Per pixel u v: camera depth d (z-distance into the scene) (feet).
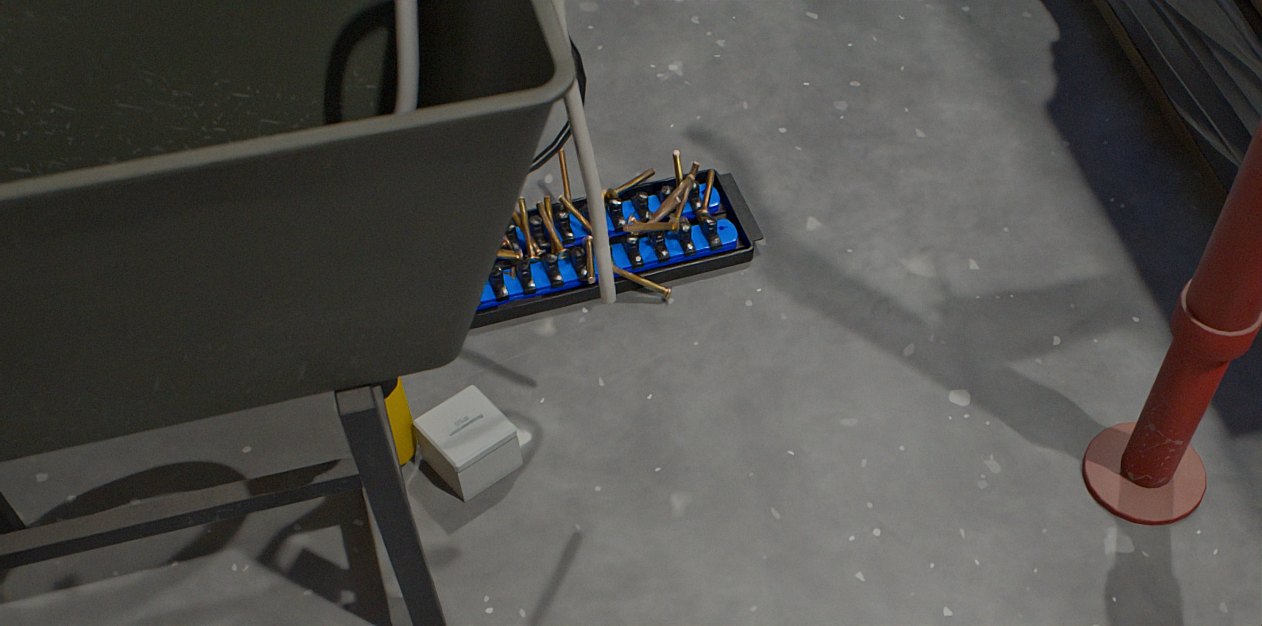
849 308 4.477
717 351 4.358
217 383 2.720
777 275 4.538
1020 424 4.261
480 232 2.481
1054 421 4.273
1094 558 4.017
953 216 4.715
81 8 2.809
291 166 2.142
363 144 2.143
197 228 2.222
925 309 4.489
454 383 4.246
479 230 2.473
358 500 4.008
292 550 3.910
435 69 2.907
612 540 3.976
